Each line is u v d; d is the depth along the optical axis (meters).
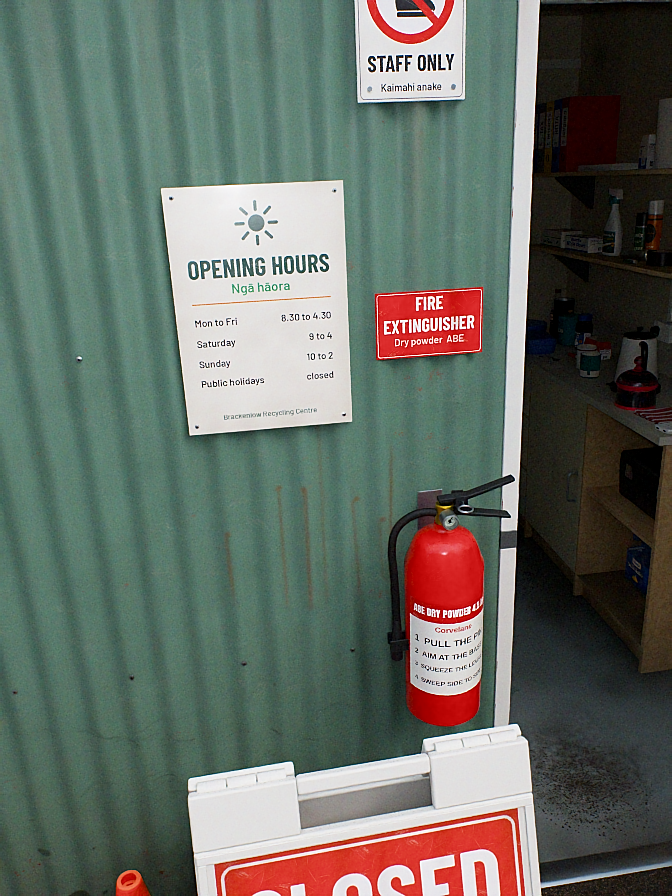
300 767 1.674
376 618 1.571
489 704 1.680
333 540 1.499
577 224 3.726
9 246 1.220
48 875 1.668
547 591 3.231
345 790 1.277
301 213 1.261
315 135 1.242
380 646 1.591
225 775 1.201
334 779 1.192
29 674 1.500
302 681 1.603
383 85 1.215
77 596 1.444
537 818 2.103
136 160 1.209
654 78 2.964
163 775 1.630
